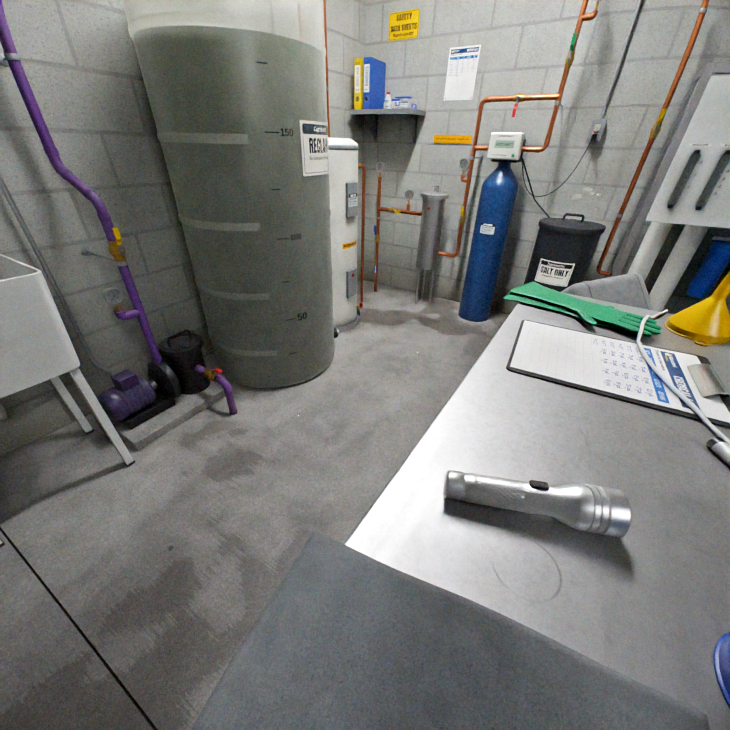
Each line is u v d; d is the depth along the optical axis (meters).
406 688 0.232
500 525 0.340
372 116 2.774
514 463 0.407
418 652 0.248
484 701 0.227
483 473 0.393
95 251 1.607
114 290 1.455
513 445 0.431
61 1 1.273
